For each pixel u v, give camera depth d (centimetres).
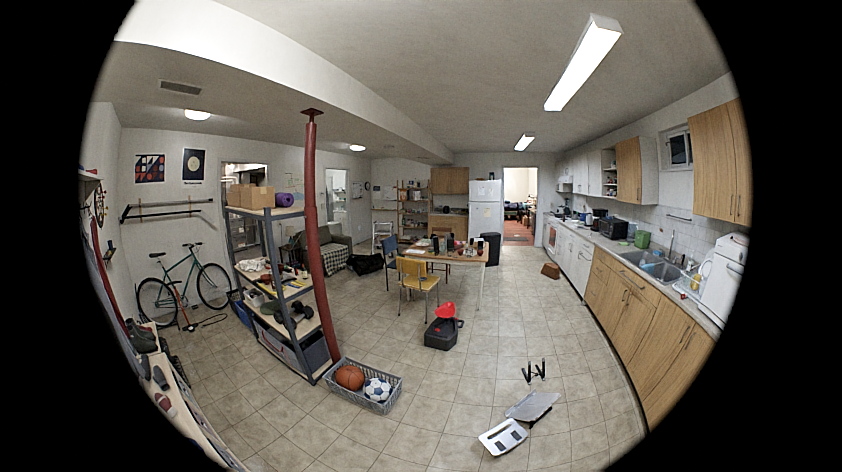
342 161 489.7
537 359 124.6
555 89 121.0
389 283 315.5
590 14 44.6
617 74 80.7
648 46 39.5
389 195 594.4
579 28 57.8
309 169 118.9
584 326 145.6
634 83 80.0
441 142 378.8
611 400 39.9
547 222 408.0
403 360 148.2
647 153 116.8
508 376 114.1
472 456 43.6
